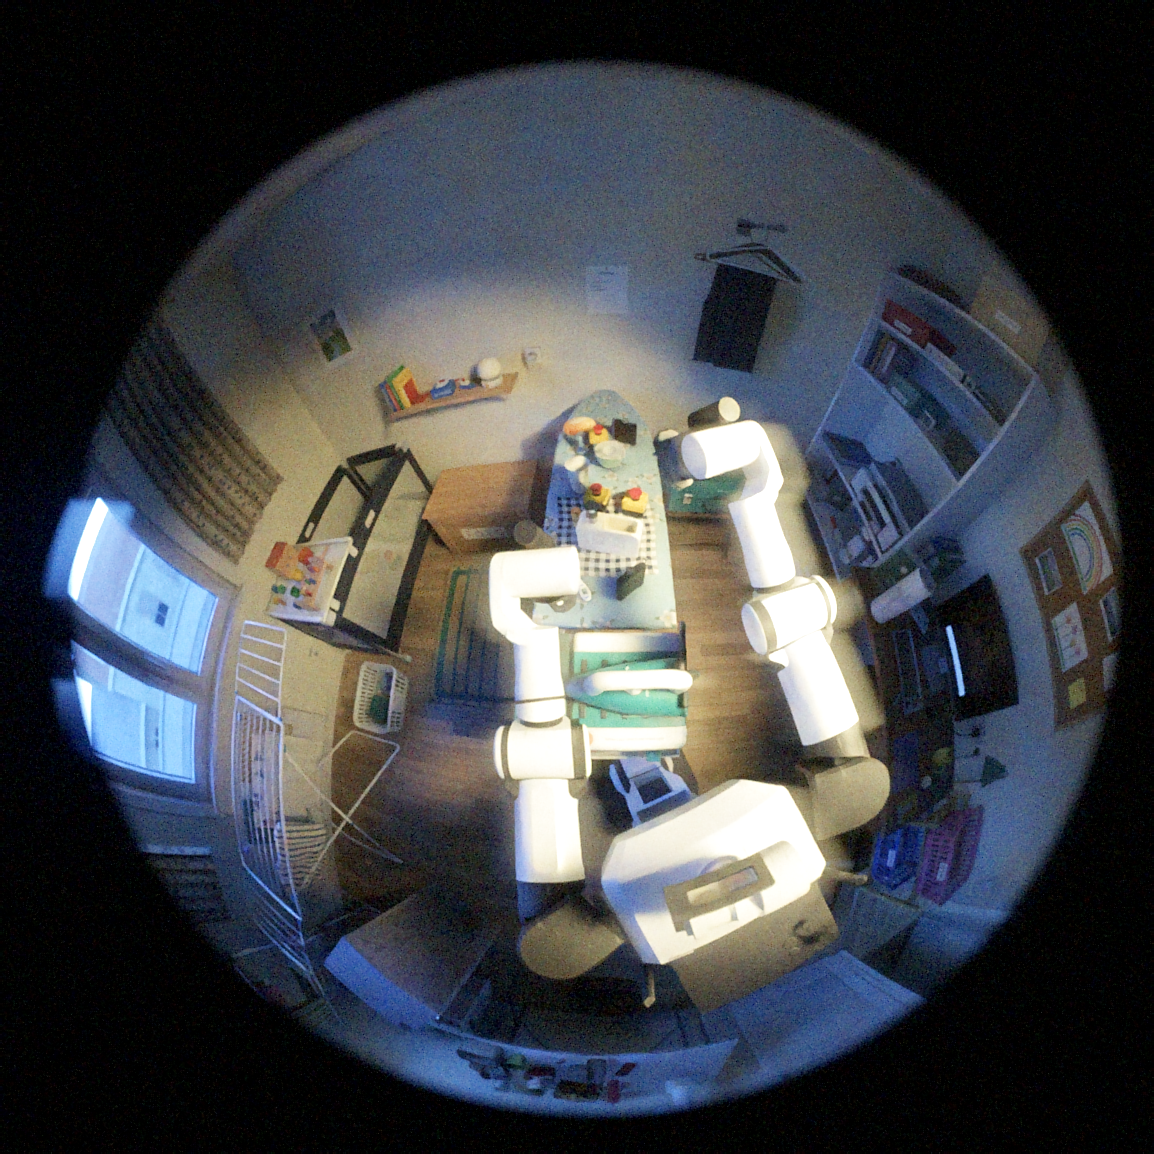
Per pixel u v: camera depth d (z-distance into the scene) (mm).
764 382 1174
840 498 1455
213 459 497
